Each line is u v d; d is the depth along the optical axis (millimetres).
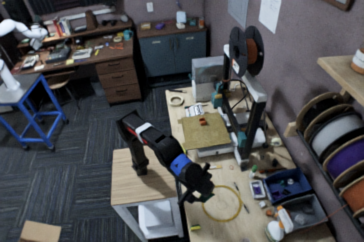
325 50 790
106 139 2378
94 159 2193
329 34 751
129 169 1133
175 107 1507
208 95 1499
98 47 2382
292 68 1052
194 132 1208
